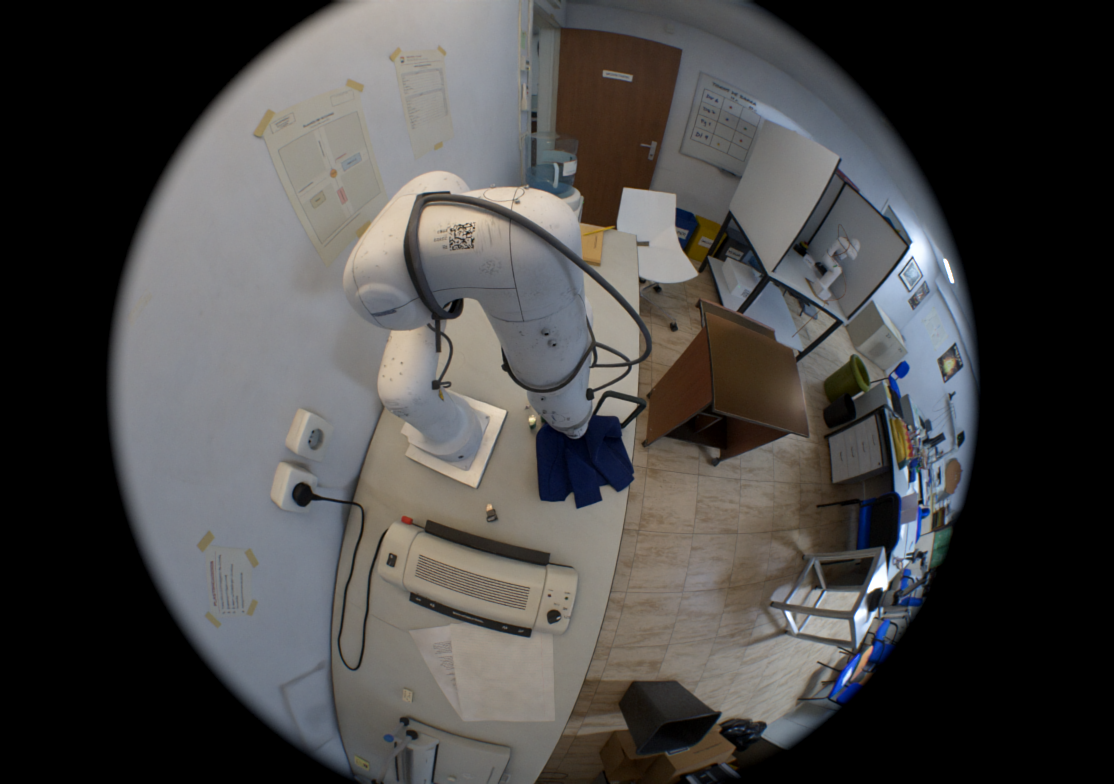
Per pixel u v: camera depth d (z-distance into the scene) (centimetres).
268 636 12.9
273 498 25.2
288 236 22.1
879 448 78.2
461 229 11.4
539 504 50.0
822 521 114.0
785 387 80.7
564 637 37.3
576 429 38.7
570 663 34.2
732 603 99.2
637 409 48.1
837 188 75.8
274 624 16.1
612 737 54.2
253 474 22.1
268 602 17.4
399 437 54.9
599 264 80.2
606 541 46.8
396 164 37.2
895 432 65.8
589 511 49.5
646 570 114.8
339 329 39.5
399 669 29.8
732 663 75.6
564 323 17.7
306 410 34.2
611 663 88.8
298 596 25.7
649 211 138.5
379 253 11.9
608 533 47.5
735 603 98.8
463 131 52.8
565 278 14.5
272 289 22.6
